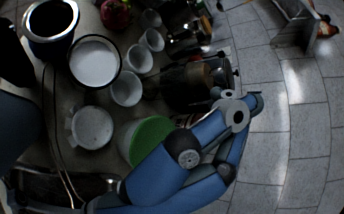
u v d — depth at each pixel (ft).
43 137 0.410
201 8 1.680
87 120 0.574
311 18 0.362
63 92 0.542
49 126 0.453
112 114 0.823
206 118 0.324
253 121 1.205
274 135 0.974
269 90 1.135
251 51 1.394
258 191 0.866
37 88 0.396
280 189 0.686
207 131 0.293
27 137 0.188
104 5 0.497
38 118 0.325
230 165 0.279
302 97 0.790
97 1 0.613
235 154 0.303
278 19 1.061
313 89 0.675
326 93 0.516
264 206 0.721
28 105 0.244
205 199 0.234
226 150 0.314
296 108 0.835
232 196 1.052
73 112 0.554
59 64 0.509
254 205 0.813
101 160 0.707
